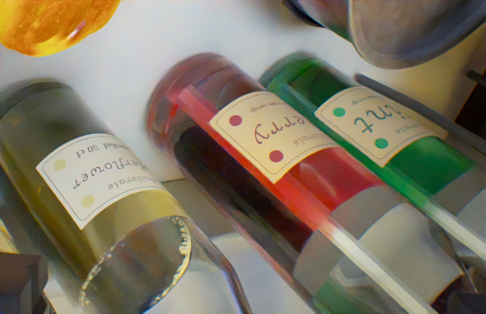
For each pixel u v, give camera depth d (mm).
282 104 423
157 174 503
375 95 483
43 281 131
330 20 390
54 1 312
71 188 330
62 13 320
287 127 401
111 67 425
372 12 381
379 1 379
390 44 407
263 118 407
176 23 436
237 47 480
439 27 426
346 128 458
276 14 484
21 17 304
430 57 425
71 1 321
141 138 473
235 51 481
